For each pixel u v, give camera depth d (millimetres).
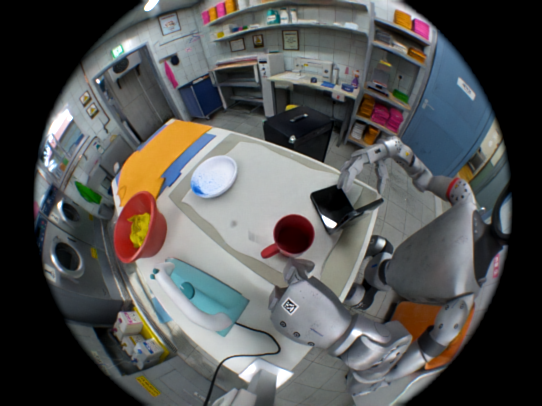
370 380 53
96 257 805
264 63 1260
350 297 403
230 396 71
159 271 217
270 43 1207
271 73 1385
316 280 147
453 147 689
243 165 491
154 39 647
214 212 413
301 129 968
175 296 188
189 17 685
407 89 801
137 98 1717
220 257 358
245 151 526
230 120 2245
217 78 1825
